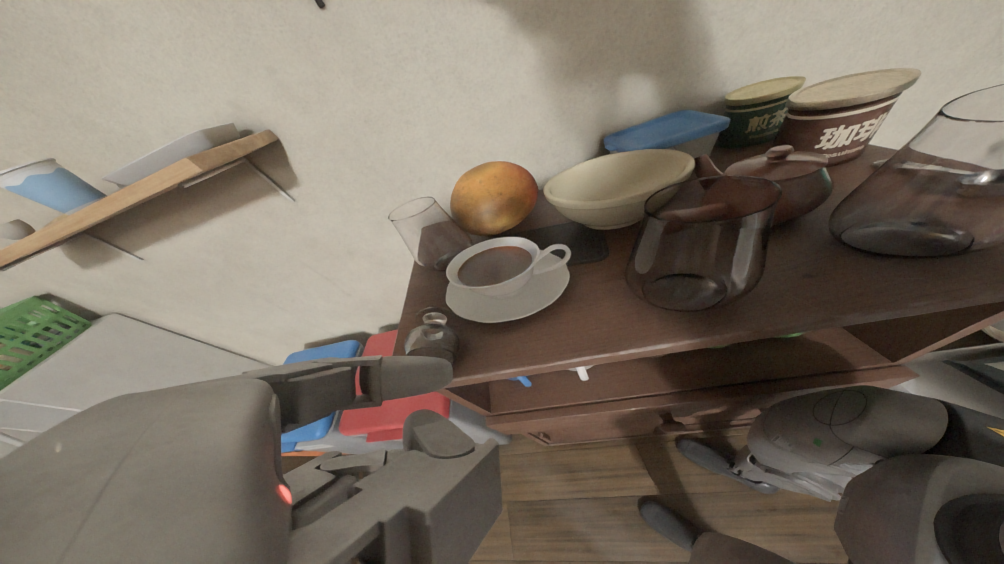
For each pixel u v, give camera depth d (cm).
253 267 67.4
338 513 5.7
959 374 50.2
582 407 46.2
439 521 5.9
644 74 39.2
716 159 40.4
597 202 29.6
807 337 41.9
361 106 40.9
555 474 85.7
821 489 42.5
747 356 42.8
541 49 36.5
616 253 32.9
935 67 39.9
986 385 45.5
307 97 39.7
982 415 23.4
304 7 32.5
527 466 89.8
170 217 54.9
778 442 35.3
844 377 37.8
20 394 61.8
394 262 68.0
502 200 38.1
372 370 12.0
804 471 40.9
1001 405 45.9
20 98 38.4
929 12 35.1
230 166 42.9
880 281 21.0
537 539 76.1
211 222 56.3
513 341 28.5
